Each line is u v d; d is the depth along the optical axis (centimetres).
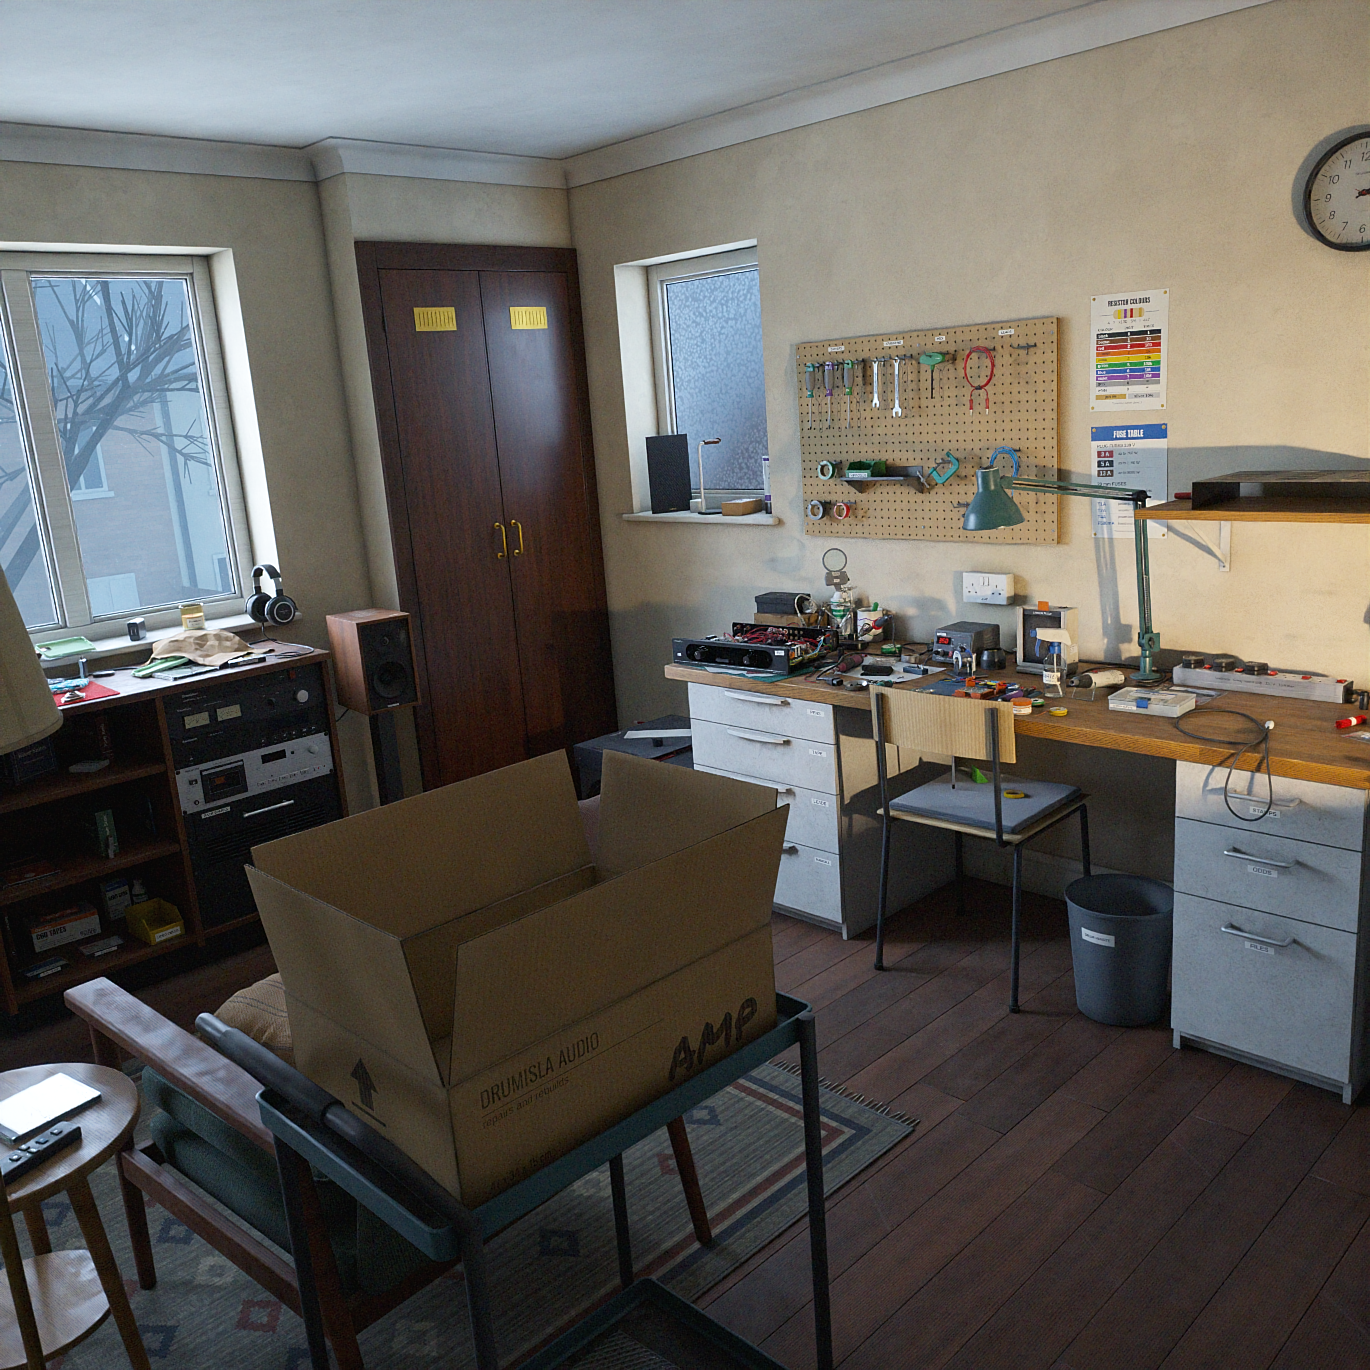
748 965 147.0
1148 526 324.8
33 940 352.4
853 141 364.1
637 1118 133.2
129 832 365.0
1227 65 287.7
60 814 368.8
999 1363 196.8
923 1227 229.8
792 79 351.9
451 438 430.2
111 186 362.6
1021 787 326.5
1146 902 305.3
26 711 135.0
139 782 364.4
